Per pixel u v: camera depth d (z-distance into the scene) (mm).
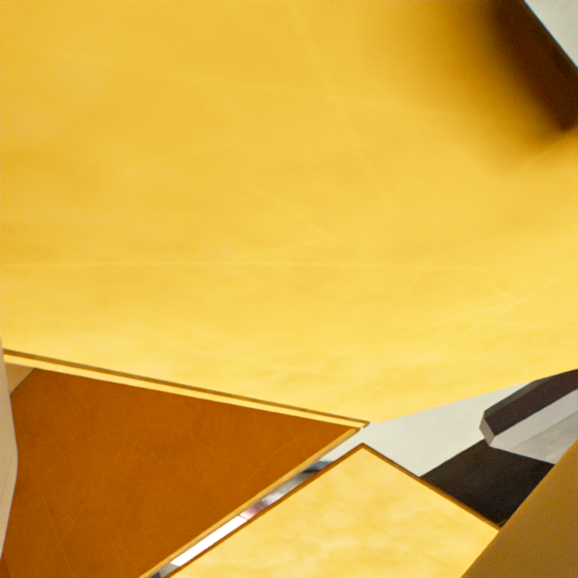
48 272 106
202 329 133
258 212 96
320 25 66
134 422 286
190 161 84
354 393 185
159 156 82
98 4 61
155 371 153
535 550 60
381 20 66
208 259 107
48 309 118
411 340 150
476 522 252
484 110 80
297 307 128
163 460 274
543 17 256
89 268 106
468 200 98
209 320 129
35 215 91
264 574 274
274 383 169
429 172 91
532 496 66
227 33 66
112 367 148
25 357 139
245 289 118
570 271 125
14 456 108
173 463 271
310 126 80
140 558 281
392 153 86
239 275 113
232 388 170
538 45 71
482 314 140
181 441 269
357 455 225
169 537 271
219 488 256
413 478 234
